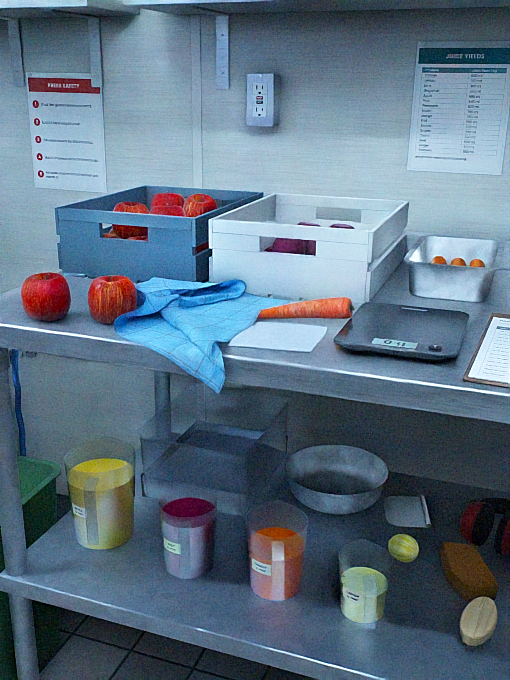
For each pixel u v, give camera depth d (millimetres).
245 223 1284
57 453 2172
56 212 1410
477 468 1735
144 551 1446
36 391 2128
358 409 1795
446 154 1547
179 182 1778
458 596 1328
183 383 1947
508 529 1402
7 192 1957
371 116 1578
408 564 1414
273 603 1305
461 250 1505
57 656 1733
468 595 1299
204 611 1284
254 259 1299
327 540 1485
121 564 1406
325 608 1294
